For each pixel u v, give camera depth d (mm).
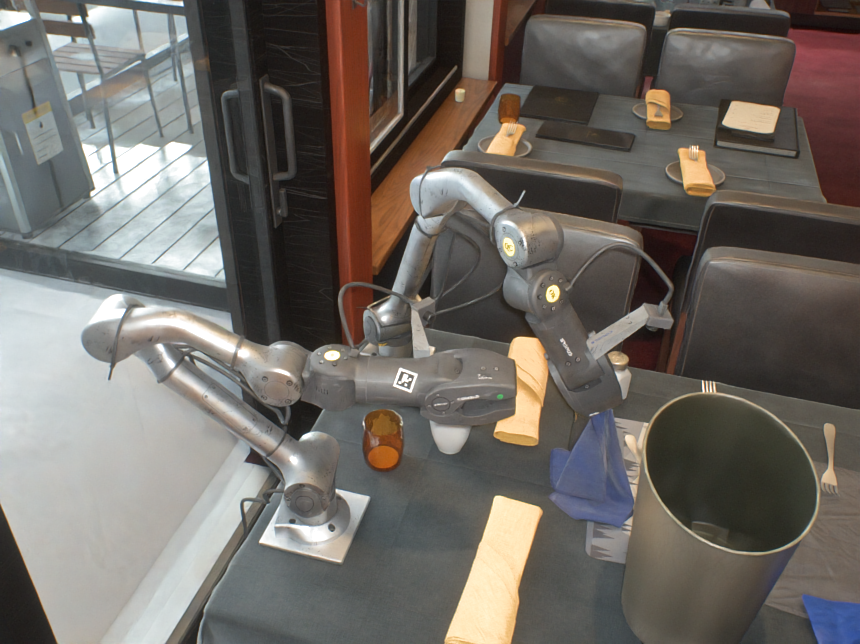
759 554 866
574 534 1254
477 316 1840
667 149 2500
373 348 1571
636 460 1388
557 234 1062
